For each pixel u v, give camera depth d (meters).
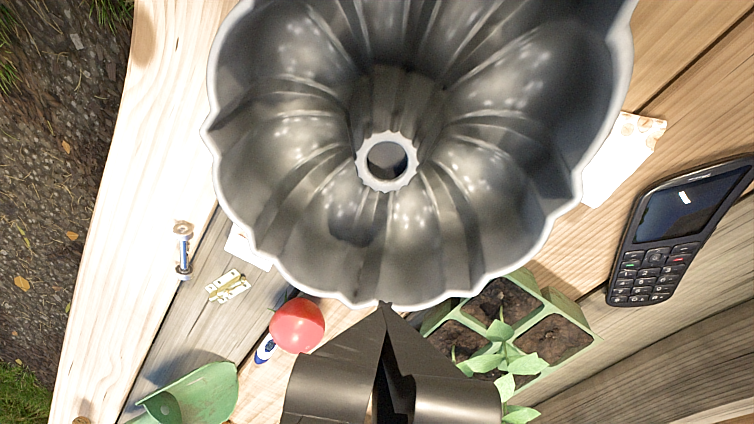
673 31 0.335
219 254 0.535
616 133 0.353
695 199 0.385
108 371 0.761
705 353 0.458
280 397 0.728
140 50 0.386
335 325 0.587
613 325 0.505
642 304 0.462
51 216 1.516
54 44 1.125
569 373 0.575
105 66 1.129
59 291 1.794
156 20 0.368
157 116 0.426
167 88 0.404
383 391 0.156
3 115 1.281
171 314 0.627
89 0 1.051
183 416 0.769
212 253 0.536
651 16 0.330
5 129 1.309
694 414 0.441
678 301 0.467
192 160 0.455
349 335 0.143
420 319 0.557
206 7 0.355
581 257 0.451
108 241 0.551
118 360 0.732
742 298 0.459
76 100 1.205
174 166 0.464
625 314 0.490
